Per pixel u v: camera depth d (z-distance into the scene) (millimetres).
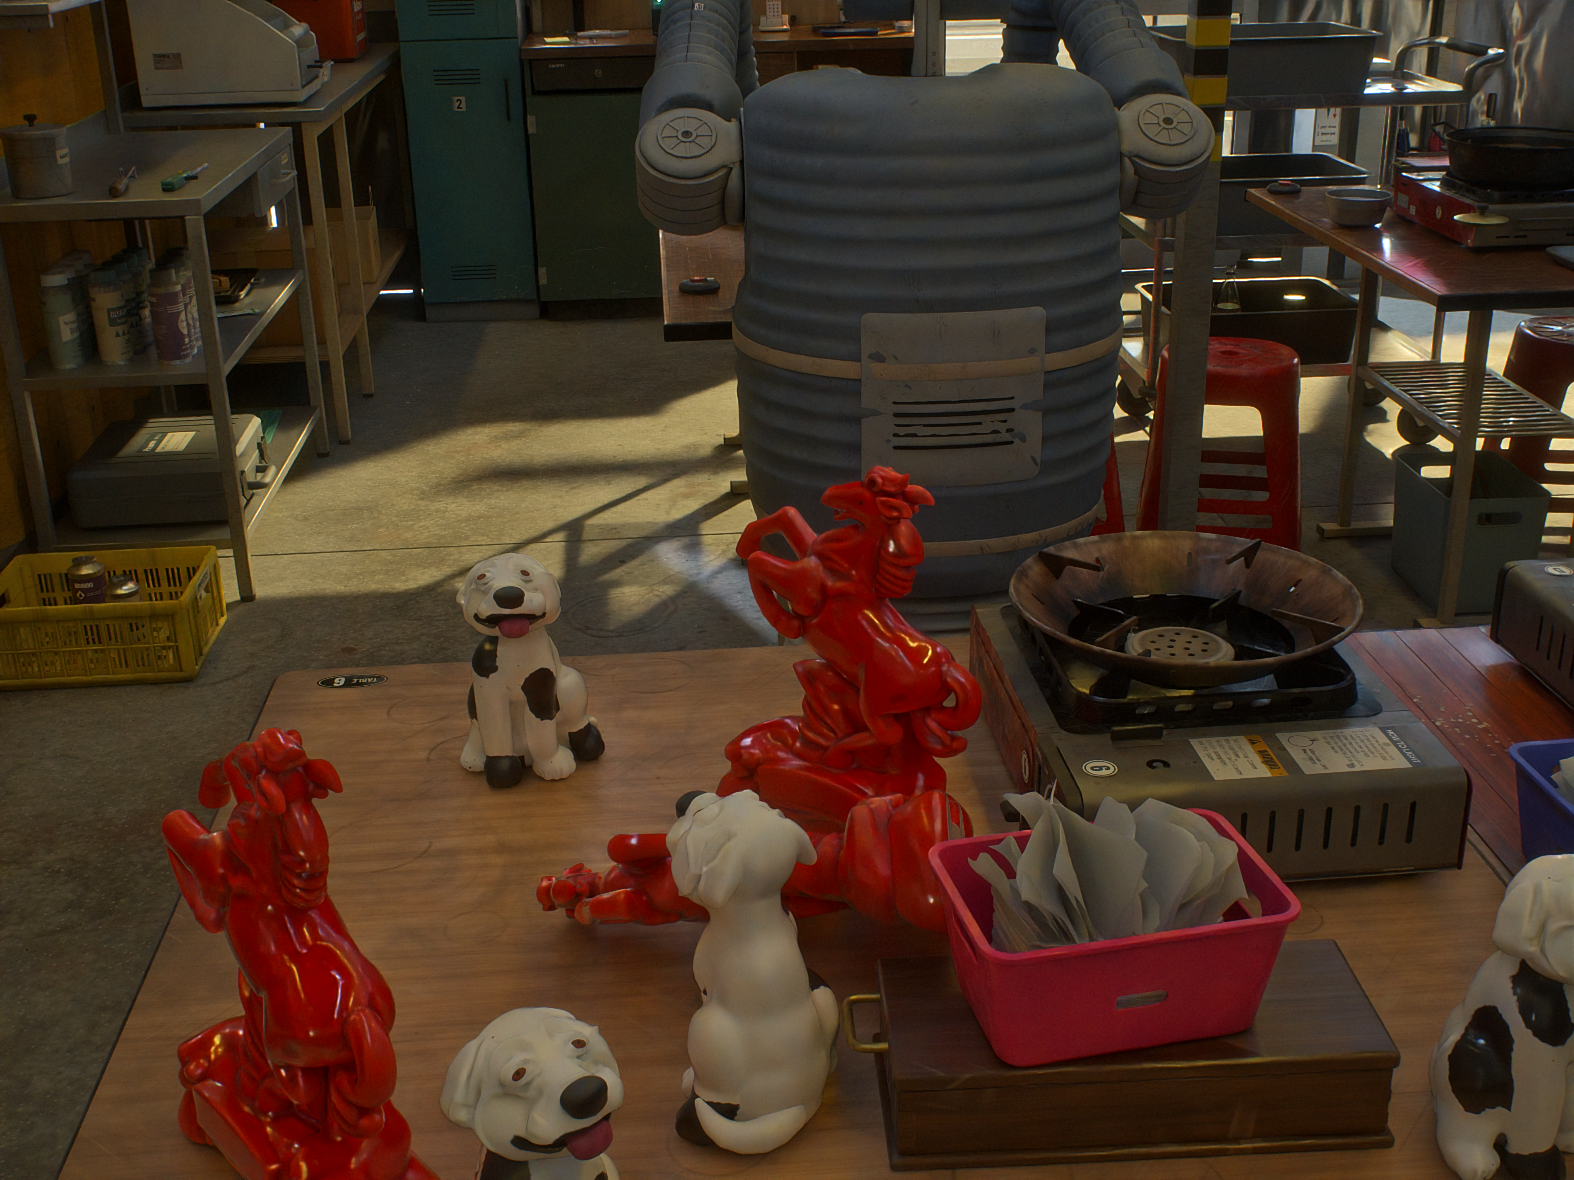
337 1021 890
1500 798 1427
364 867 1327
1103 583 1503
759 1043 1009
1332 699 1332
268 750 874
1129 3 2299
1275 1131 1015
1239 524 4124
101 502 3801
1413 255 3304
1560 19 6485
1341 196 3617
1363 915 1240
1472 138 3488
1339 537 4034
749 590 3814
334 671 1649
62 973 2541
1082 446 2147
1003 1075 989
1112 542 1525
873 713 1277
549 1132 799
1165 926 988
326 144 6331
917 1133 1004
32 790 3049
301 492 4469
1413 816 1337
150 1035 1140
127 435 4019
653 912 1153
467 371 5494
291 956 911
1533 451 3850
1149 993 998
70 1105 2268
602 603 3764
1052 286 2037
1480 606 3614
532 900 1280
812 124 2005
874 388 2053
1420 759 1254
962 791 1416
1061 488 2152
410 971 1201
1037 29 2493
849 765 1322
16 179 3522
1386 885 1275
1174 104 2175
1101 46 2253
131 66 4696
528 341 5820
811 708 1329
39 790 3049
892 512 1228
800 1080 1019
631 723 1538
